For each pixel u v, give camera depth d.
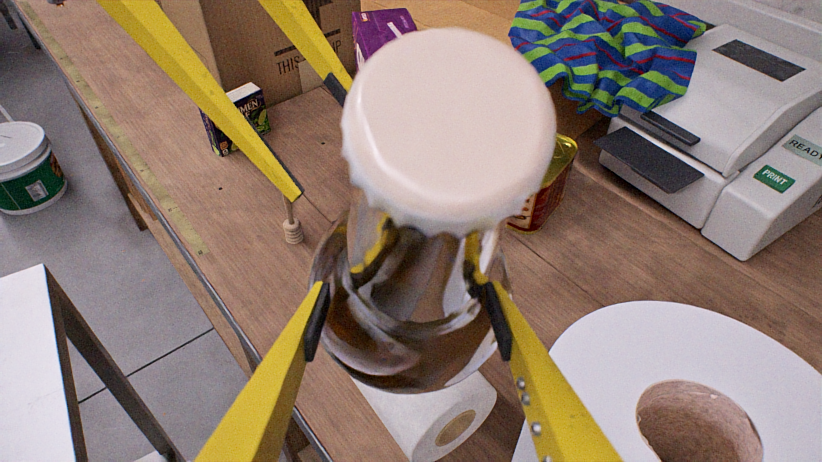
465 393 0.425
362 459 0.481
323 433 0.497
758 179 0.599
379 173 0.067
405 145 0.067
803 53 0.736
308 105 0.867
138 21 0.178
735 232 0.617
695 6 0.819
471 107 0.069
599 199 0.709
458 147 0.067
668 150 0.649
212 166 0.764
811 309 0.586
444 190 0.066
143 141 0.806
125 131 0.824
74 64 0.964
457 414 0.436
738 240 0.618
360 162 0.068
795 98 0.595
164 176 0.750
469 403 0.437
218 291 0.611
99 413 1.458
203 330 1.637
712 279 0.616
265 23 0.778
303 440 1.194
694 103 0.627
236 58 0.780
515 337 0.124
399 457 0.482
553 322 0.578
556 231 0.670
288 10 0.205
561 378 0.107
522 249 0.650
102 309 1.694
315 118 0.842
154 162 0.772
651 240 0.658
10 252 1.863
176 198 0.719
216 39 0.745
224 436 0.091
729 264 0.632
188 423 1.436
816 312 0.583
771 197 0.586
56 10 1.117
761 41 0.683
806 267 0.626
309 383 0.532
